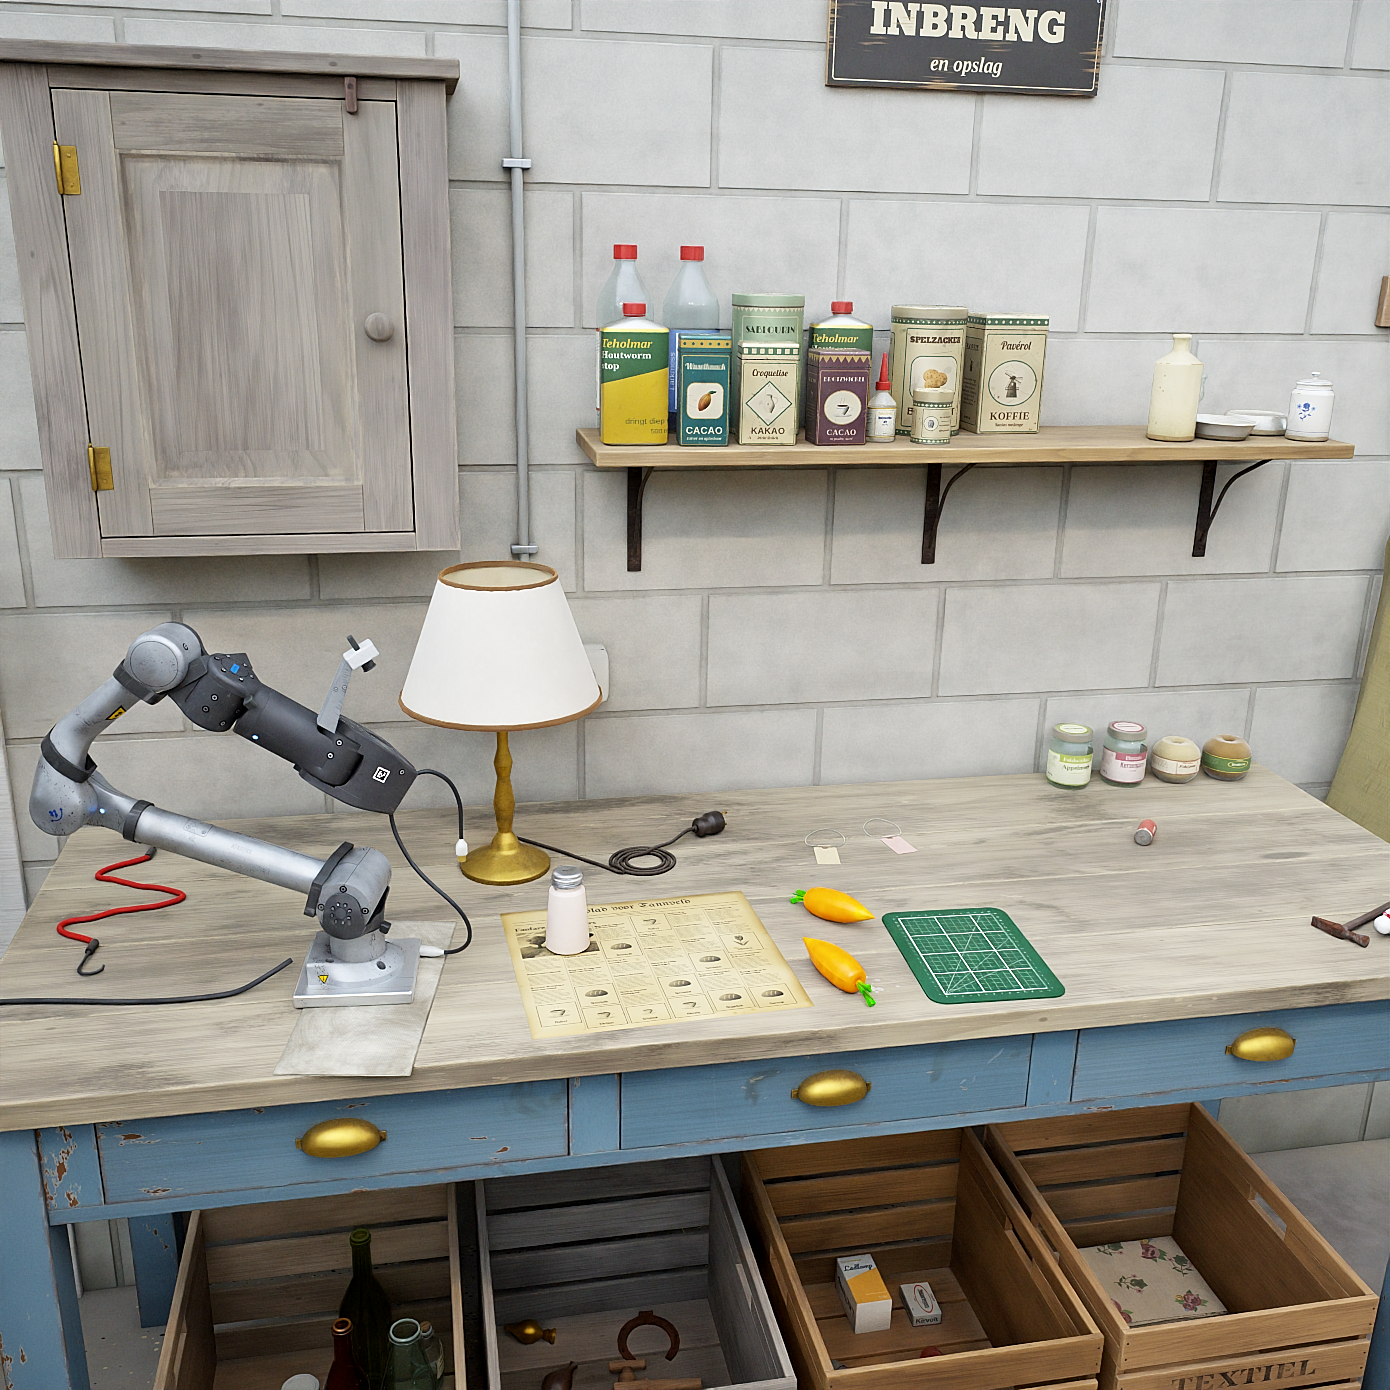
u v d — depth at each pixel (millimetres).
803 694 2303
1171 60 2103
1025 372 2103
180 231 1725
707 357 1893
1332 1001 1763
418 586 2122
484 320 2022
